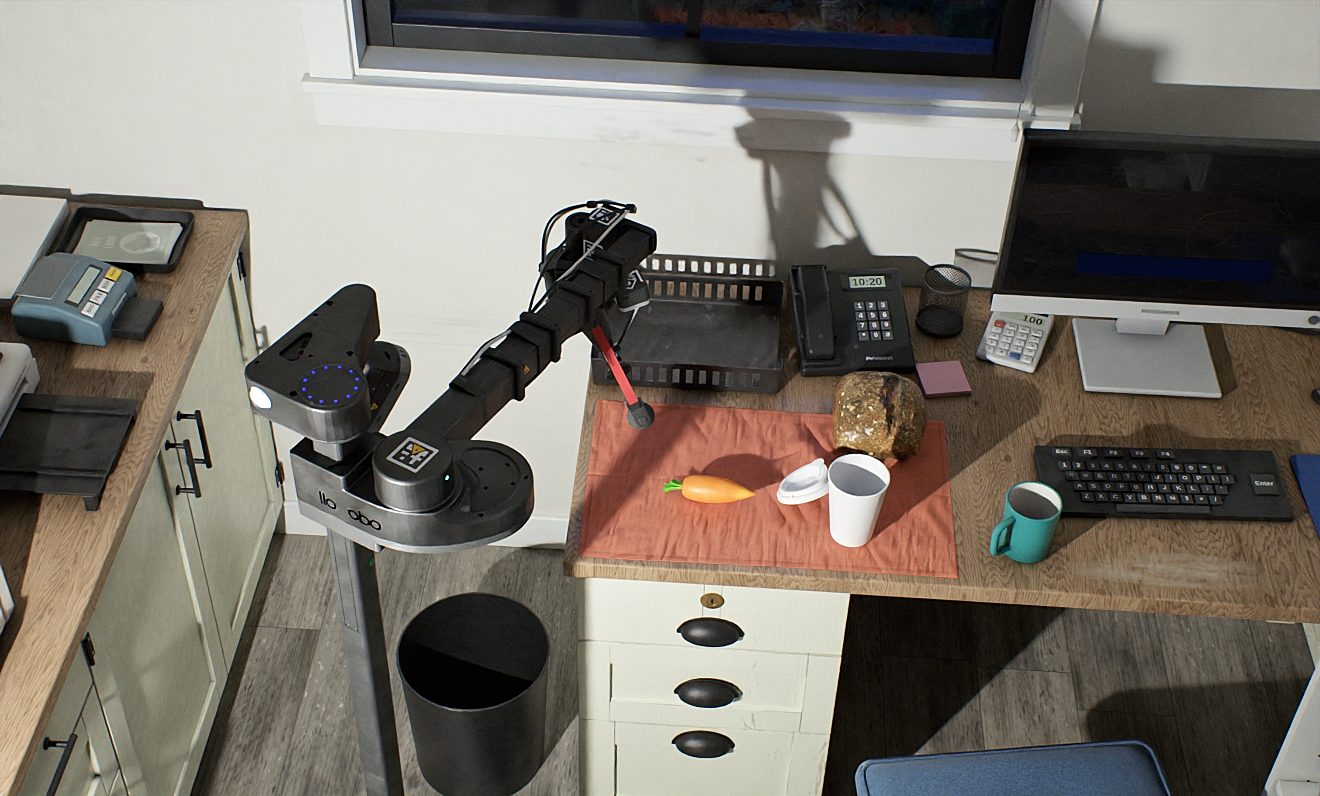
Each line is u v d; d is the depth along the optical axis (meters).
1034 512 2.577
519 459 1.914
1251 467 2.689
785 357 2.884
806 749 2.848
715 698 2.737
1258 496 2.648
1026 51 2.801
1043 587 2.519
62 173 3.001
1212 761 3.203
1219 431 2.774
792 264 3.036
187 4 2.763
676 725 2.828
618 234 2.257
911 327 2.950
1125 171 2.633
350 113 2.864
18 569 2.396
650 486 2.652
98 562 2.408
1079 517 2.625
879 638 3.398
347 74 2.812
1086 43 2.694
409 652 3.050
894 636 3.403
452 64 2.838
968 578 2.528
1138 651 3.390
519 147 2.905
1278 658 3.387
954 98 2.797
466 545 1.862
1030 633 3.417
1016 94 2.809
